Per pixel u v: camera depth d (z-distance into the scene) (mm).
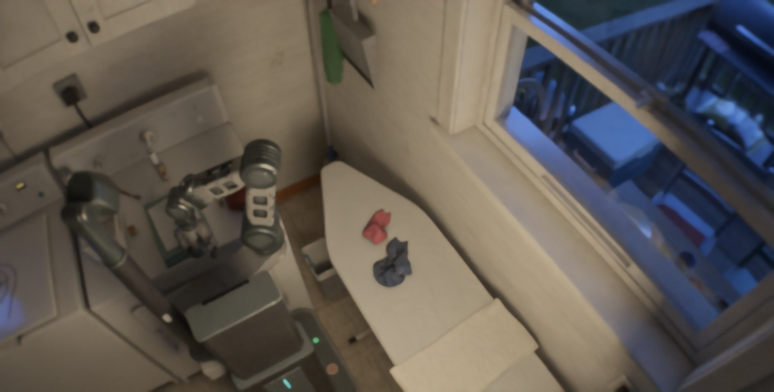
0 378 1347
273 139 2400
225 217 1584
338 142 2490
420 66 1328
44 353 1403
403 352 1324
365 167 2252
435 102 1348
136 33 1594
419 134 1545
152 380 1930
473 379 1269
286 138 2446
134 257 1488
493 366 1290
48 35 1145
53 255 1490
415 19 1228
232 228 1556
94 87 1642
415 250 1527
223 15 1752
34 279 1403
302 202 2764
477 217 1435
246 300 1018
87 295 1479
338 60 1712
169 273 1465
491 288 1567
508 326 1361
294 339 1207
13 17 1039
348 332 2284
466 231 1552
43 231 1526
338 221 1598
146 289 926
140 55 1669
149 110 1682
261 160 1059
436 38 1182
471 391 1248
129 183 1686
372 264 1498
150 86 1792
